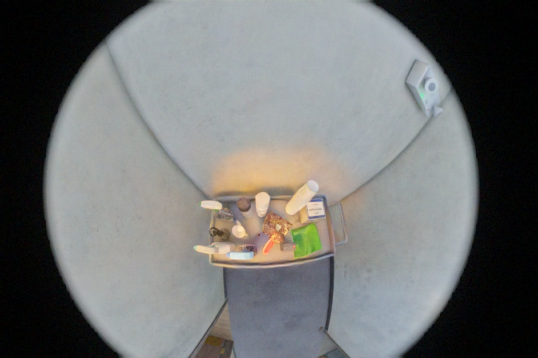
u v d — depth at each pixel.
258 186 0.739
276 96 0.234
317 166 0.539
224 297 0.843
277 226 0.632
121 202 0.147
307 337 0.476
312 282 1.016
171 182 0.436
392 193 0.409
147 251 0.221
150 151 0.274
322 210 0.575
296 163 0.522
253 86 0.205
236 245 0.588
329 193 0.897
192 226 0.613
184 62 0.095
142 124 0.193
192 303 0.341
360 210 0.774
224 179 0.642
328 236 0.606
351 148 0.388
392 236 0.354
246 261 0.546
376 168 0.501
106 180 0.087
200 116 0.269
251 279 1.068
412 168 0.213
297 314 0.771
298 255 0.556
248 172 0.588
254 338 0.538
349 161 0.477
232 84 0.193
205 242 0.763
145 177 0.263
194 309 0.324
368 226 0.640
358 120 0.248
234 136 0.368
